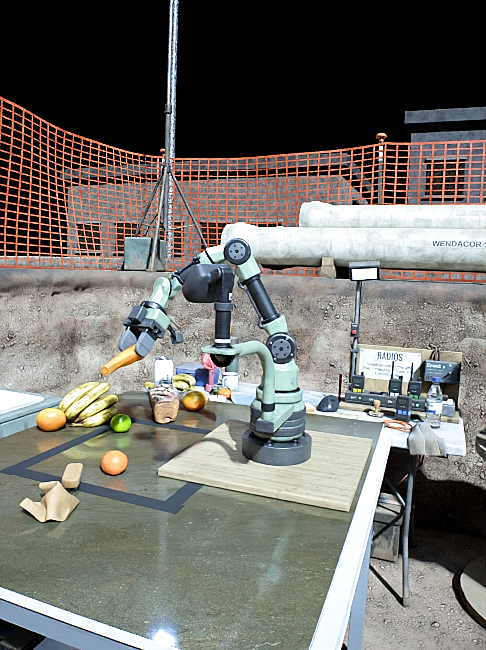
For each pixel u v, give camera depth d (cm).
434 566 233.4
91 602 69.7
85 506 98.6
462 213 363.3
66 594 71.1
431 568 231.7
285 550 85.5
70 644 69.2
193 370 271.5
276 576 77.8
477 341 295.0
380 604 204.9
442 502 274.4
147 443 136.3
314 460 123.3
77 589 72.4
